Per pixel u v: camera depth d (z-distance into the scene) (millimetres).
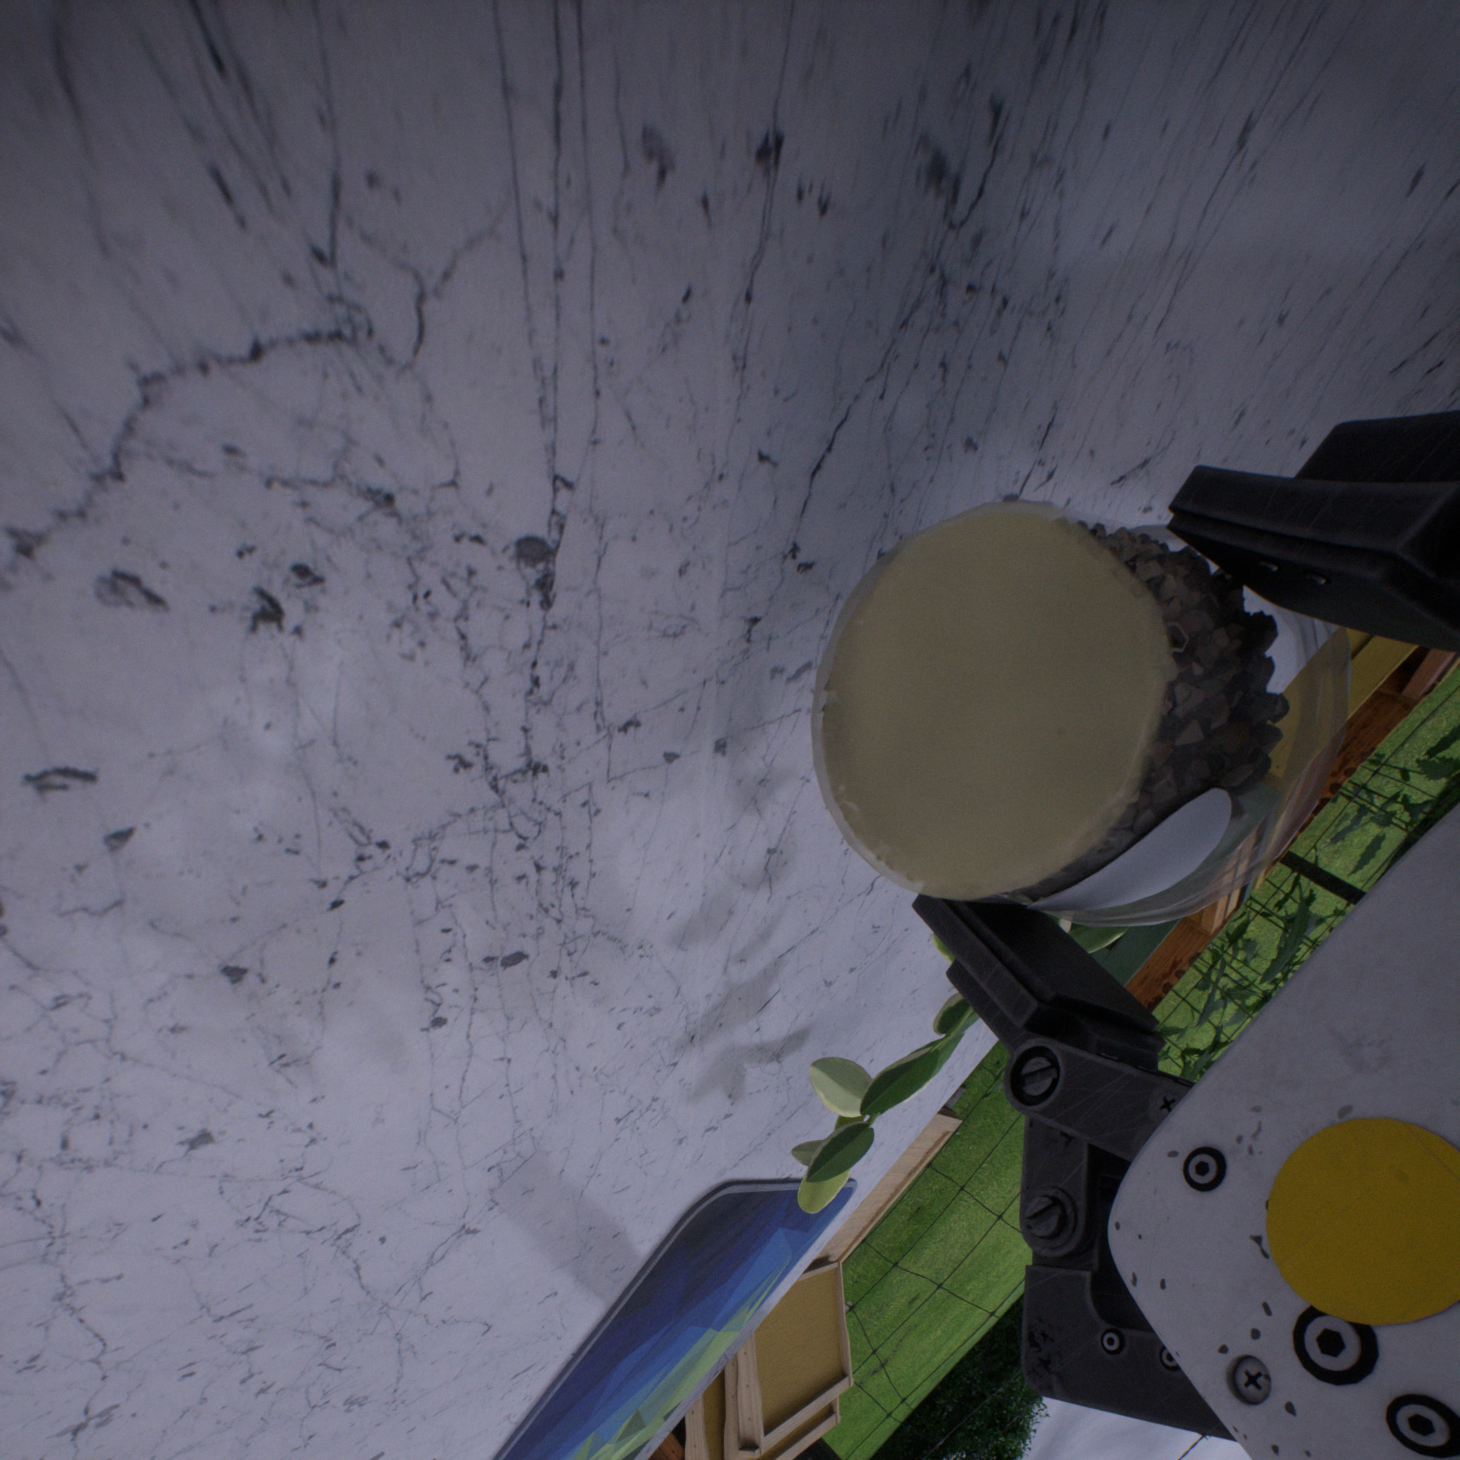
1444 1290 84
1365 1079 94
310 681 136
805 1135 463
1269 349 276
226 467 111
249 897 153
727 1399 1400
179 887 142
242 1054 173
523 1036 233
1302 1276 96
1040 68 164
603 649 171
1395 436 119
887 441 186
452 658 150
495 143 113
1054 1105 139
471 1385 364
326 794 150
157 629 117
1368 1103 93
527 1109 258
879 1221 4989
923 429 191
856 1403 12009
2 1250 162
